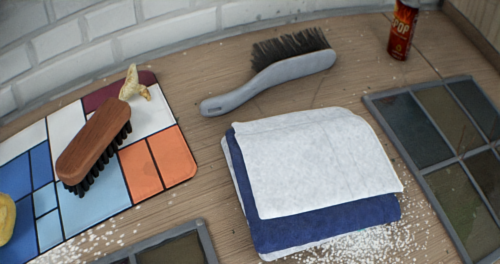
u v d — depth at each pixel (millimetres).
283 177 529
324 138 562
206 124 636
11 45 590
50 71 669
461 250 514
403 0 641
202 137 623
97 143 558
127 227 549
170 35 729
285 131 575
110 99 603
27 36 595
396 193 570
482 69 748
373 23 798
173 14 700
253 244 532
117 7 639
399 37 689
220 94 671
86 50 676
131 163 599
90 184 582
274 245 494
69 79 701
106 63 715
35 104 703
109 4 630
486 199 558
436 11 863
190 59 722
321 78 692
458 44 790
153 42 725
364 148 554
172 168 592
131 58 733
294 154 547
